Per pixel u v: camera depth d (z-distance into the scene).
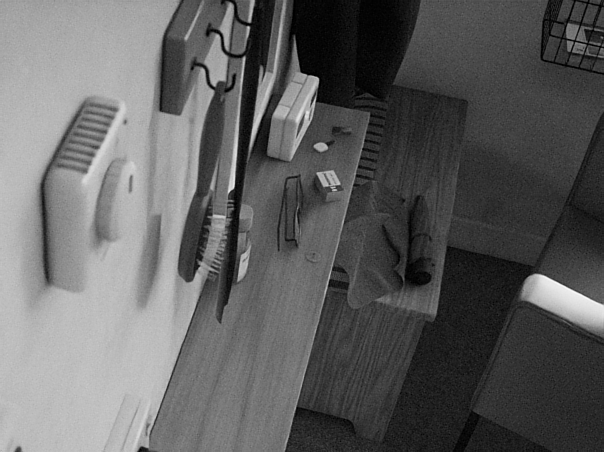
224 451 1.187
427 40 2.252
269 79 1.380
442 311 2.525
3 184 0.503
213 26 0.848
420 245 1.968
